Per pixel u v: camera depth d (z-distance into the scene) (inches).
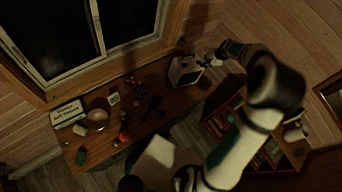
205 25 51.61
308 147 43.43
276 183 46.38
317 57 32.19
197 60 40.46
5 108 23.77
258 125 10.32
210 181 12.84
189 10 39.38
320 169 34.34
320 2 25.29
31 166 47.24
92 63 37.61
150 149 21.53
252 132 10.68
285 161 48.08
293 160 40.01
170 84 47.34
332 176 28.34
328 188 26.46
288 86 8.72
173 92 46.50
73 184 54.49
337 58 27.61
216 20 53.31
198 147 74.15
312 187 31.33
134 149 57.14
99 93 41.38
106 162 43.11
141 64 48.27
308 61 34.90
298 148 42.39
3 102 22.46
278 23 37.35
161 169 20.54
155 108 42.29
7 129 28.01
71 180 55.03
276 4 34.87
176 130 75.94
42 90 31.65
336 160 31.38
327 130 36.50
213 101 82.93
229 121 66.26
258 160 57.46
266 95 9.36
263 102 9.53
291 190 37.24
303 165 42.80
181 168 21.05
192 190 14.62
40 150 47.68
